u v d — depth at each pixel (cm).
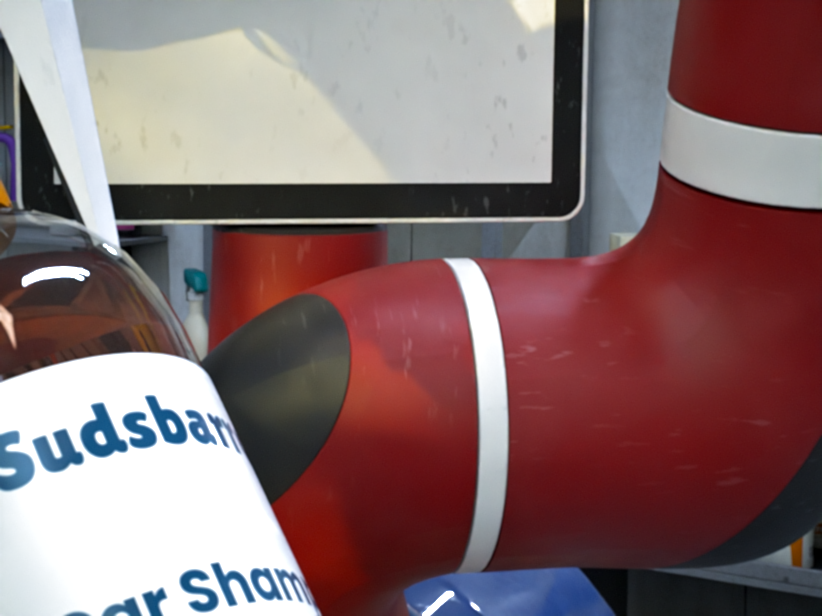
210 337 87.3
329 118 84.5
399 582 79.5
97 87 82.4
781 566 324.1
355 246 84.8
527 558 79.0
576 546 78.6
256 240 84.2
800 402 77.7
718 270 77.3
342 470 75.3
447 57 85.2
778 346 77.1
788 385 77.4
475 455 75.2
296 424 75.3
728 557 81.5
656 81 379.0
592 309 77.9
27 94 81.9
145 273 454.2
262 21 83.4
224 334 85.8
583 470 76.3
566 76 86.3
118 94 82.6
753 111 74.9
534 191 86.7
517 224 399.0
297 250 83.8
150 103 82.9
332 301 77.7
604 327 77.4
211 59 83.2
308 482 75.8
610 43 383.5
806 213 75.7
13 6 44.9
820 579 320.6
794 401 77.6
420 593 201.1
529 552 78.5
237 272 84.9
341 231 84.6
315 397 75.2
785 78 74.0
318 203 84.9
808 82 73.8
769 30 73.7
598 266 80.4
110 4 82.1
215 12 83.0
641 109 381.3
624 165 384.5
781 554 330.3
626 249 81.4
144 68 82.7
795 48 73.5
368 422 74.9
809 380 77.6
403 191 85.6
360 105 84.7
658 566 81.8
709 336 77.3
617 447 76.4
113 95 82.6
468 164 86.0
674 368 77.1
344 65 84.3
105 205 43.9
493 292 77.8
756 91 74.6
